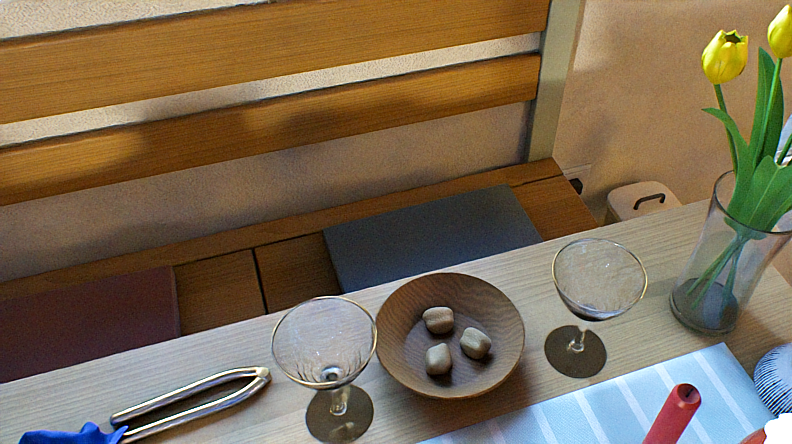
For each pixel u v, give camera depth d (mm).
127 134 1059
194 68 1018
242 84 1097
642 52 1362
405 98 1200
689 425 721
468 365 755
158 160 1113
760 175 623
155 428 686
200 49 1000
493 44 1216
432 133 1320
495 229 1252
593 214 1712
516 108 1351
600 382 754
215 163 1190
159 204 1211
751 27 1421
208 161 1149
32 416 702
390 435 703
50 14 917
